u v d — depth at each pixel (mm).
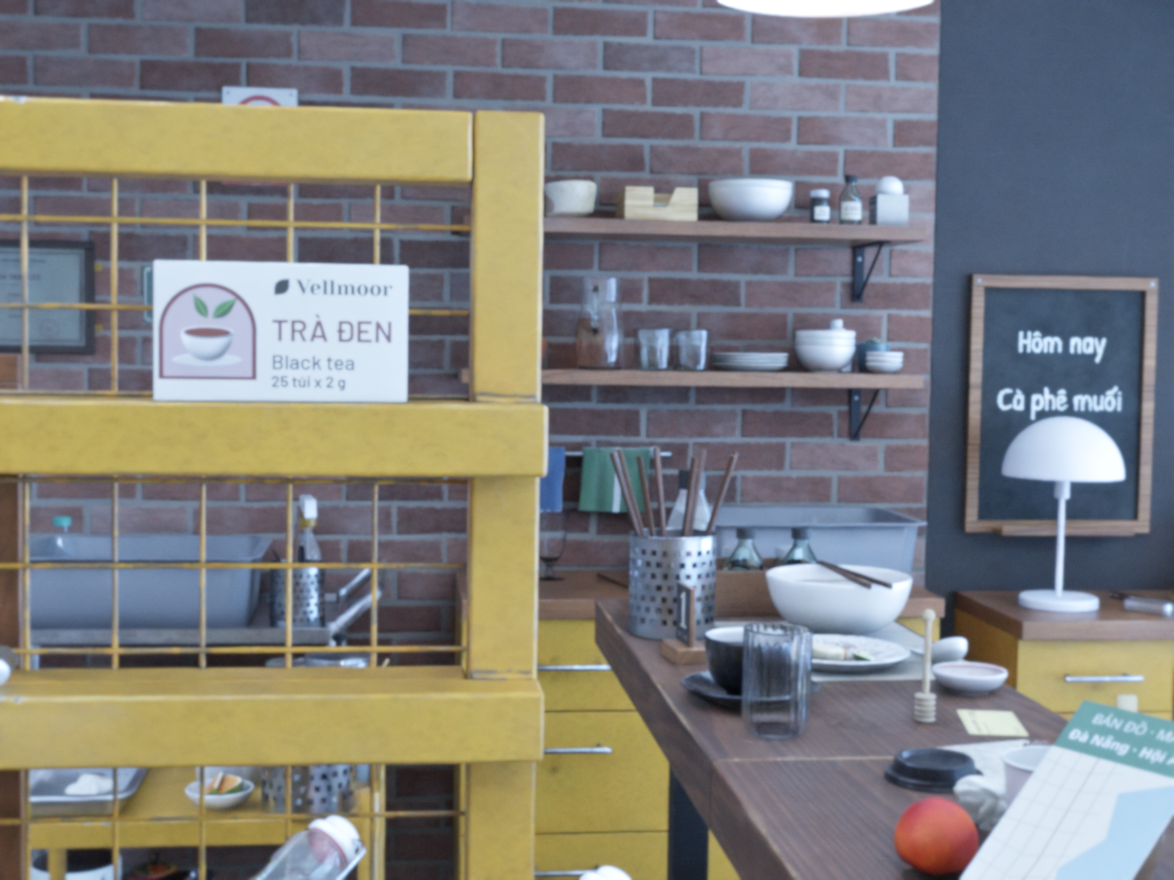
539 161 924
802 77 3702
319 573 3226
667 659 1901
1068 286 3778
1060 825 1004
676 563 2011
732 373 3467
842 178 3727
